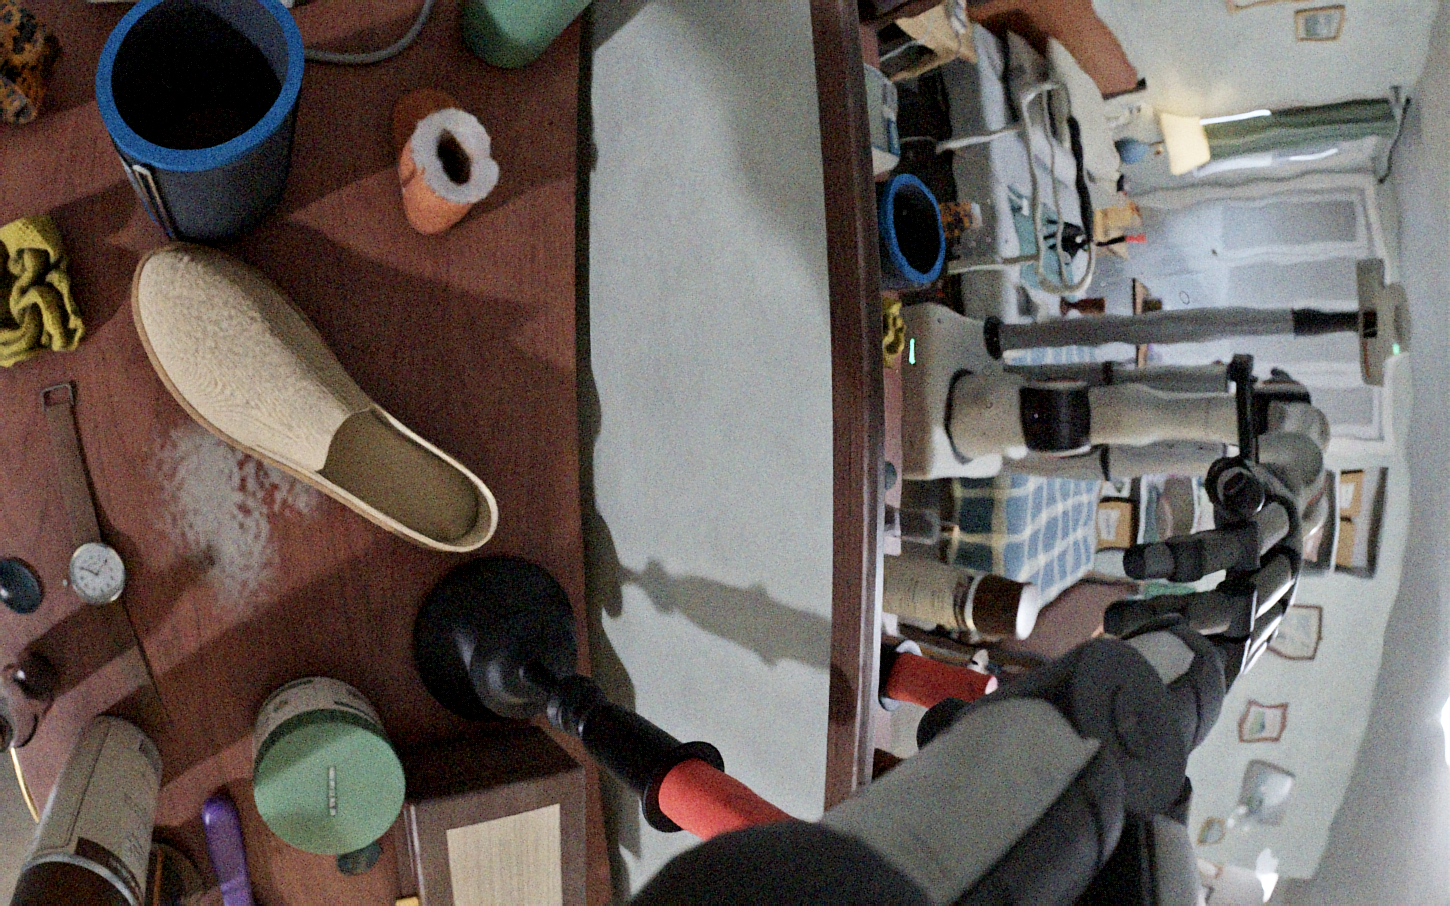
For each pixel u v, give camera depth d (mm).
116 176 265
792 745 348
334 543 373
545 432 473
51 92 223
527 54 414
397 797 324
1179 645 75
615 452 488
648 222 437
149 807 232
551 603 451
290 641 352
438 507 406
